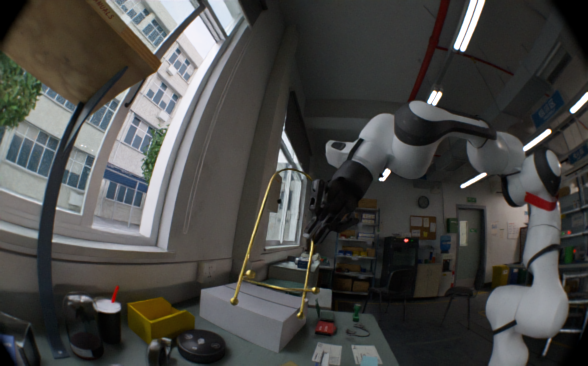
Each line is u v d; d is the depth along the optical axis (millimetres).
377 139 357
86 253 249
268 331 399
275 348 377
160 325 294
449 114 247
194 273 643
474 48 1034
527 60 437
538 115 671
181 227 614
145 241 509
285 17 1429
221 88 765
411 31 1249
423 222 3580
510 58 796
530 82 523
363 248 3790
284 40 1424
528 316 99
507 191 284
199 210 714
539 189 171
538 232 162
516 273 2059
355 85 2278
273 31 1245
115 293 261
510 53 741
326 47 1761
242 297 528
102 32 79
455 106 2021
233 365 289
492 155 244
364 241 3611
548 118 529
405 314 2155
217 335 368
